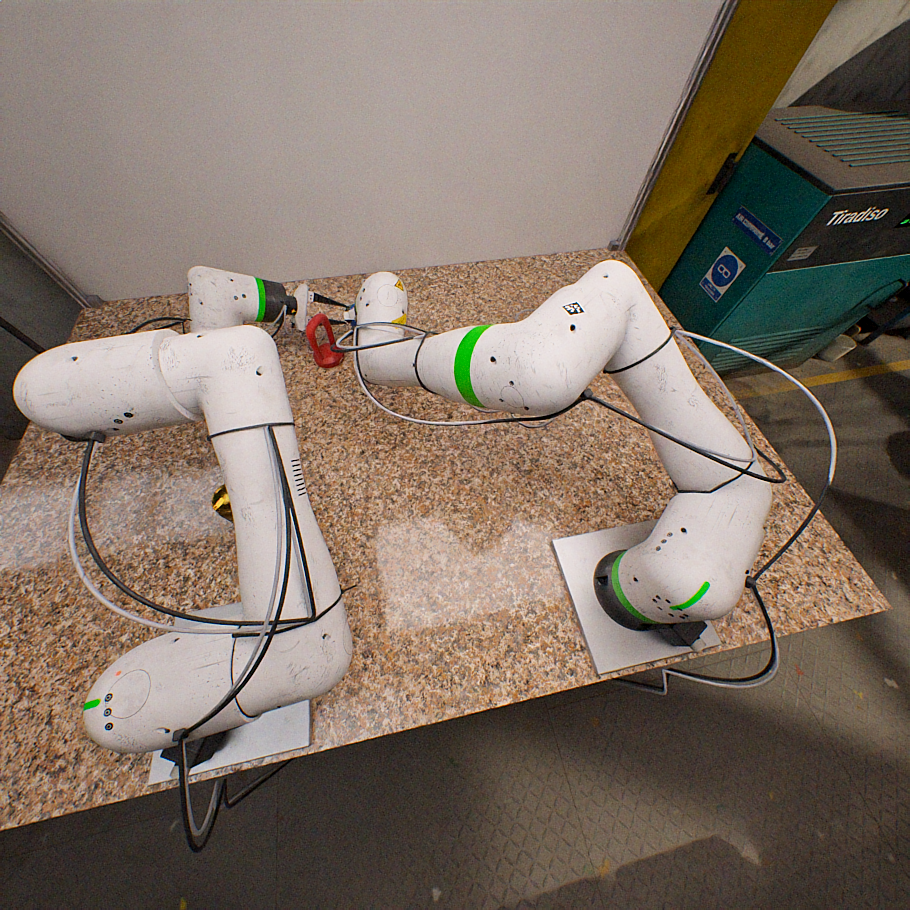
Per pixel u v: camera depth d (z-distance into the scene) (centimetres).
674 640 63.7
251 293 80.5
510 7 77.2
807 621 70.7
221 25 71.7
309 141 90.1
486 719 132.6
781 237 131.8
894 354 230.2
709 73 109.1
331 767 125.2
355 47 77.8
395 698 63.5
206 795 121.1
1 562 74.1
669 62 90.4
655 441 59.5
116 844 115.0
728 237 151.2
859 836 118.4
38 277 117.0
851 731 132.4
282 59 77.3
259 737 59.2
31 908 108.0
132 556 75.1
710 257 160.9
